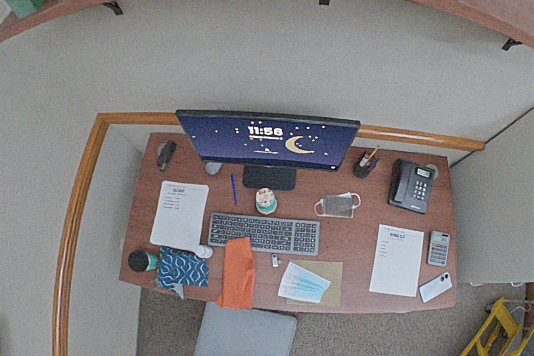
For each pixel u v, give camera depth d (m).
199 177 1.085
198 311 1.542
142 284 0.929
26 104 0.613
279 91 0.831
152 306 1.549
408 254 0.942
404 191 0.964
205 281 0.934
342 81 0.745
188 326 1.504
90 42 0.612
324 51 0.638
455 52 0.538
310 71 0.722
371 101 0.819
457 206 1.111
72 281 0.874
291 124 0.699
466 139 0.932
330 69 0.702
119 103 0.953
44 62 0.654
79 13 0.499
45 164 0.742
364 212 1.013
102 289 1.090
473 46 0.499
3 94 0.503
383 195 1.034
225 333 1.090
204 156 0.939
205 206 1.040
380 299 0.888
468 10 0.209
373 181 1.057
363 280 0.918
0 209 0.528
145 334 1.474
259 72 0.749
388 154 1.099
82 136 0.945
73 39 0.588
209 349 1.064
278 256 0.964
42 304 0.671
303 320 1.510
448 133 0.923
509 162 0.755
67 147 0.858
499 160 0.818
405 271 0.919
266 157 0.900
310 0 0.491
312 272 0.935
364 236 0.979
